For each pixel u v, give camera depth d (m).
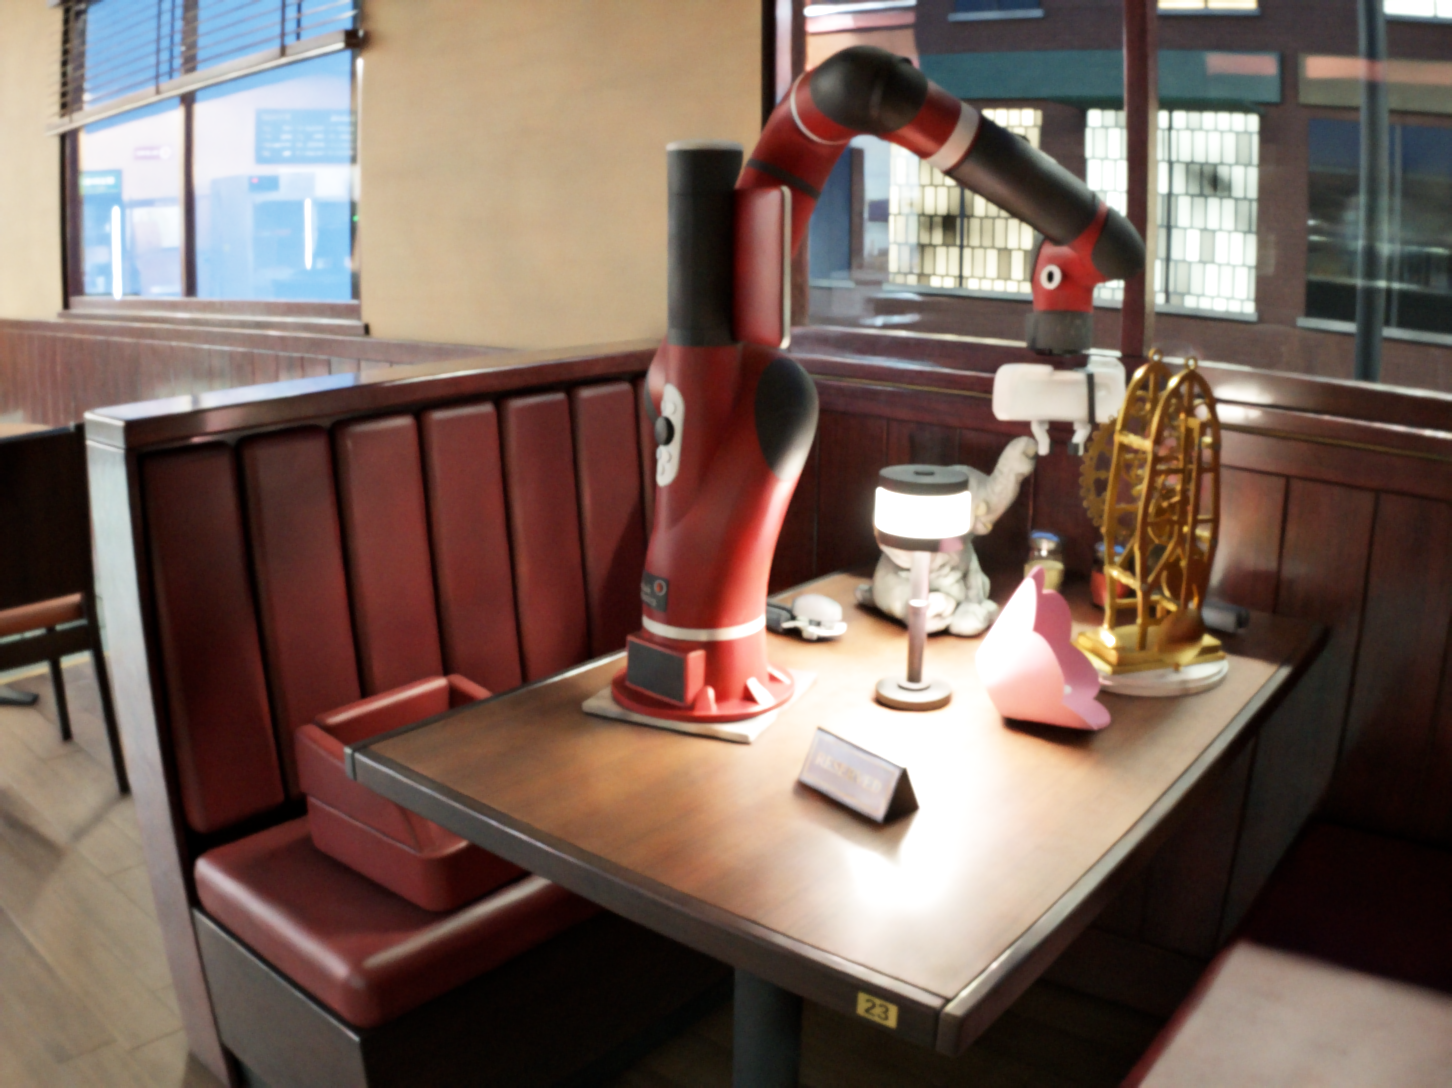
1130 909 1.961
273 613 1.699
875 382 2.123
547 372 2.049
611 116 2.395
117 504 1.534
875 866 1.052
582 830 1.117
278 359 3.327
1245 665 1.521
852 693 1.455
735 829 1.122
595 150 2.438
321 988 1.409
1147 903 1.938
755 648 1.388
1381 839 1.617
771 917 0.971
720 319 1.306
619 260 2.449
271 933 1.473
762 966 0.940
